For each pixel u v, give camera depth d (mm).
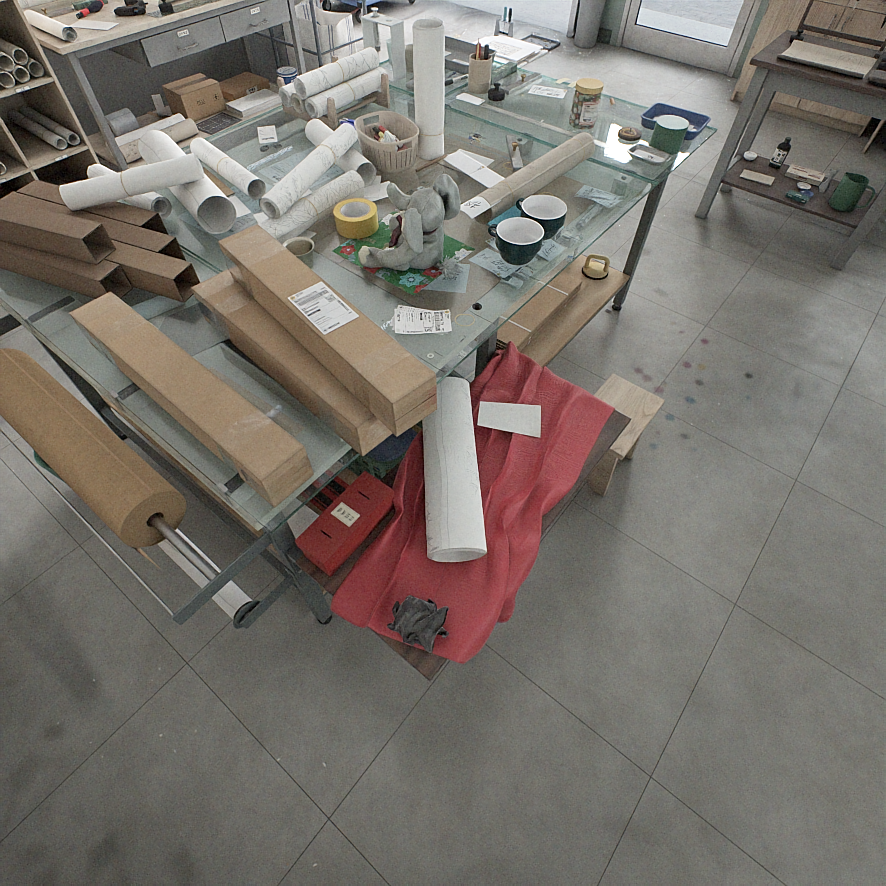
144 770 1410
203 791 1384
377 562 1166
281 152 1843
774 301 2568
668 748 1452
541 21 4877
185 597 1685
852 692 1539
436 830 1340
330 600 1684
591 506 1893
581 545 1804
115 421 1868
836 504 1907
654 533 1833
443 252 1408
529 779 1406
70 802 1367
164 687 1530
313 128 1682
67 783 1391
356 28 4724
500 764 1426
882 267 2735
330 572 1142
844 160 3395
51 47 2361
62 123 2608
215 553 1774
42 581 1712
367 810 1363
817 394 2217
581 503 1900
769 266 2731
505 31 4715
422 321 1246
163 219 1595
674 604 1687
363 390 928
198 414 959
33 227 1222
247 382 1212
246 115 3235
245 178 1514
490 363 1507
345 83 1802
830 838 1338
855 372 2294
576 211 1551
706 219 2981
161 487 1164
